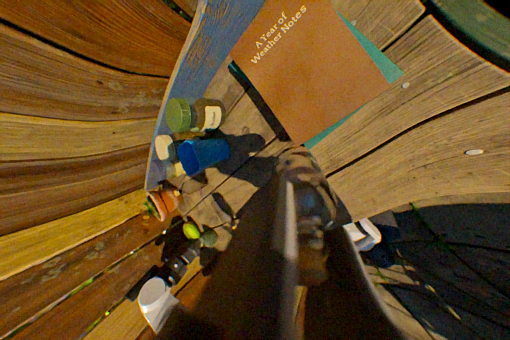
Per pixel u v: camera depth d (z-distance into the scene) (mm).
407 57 124
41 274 320
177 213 631
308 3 122
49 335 305
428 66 121
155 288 301
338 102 146
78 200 343
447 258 708
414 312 908
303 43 140
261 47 167
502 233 602
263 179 294
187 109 208
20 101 157
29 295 309
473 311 755
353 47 117
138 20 143
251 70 187
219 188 383
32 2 122
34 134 184
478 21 281
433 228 686
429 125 131
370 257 625
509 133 117
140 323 357
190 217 563
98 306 333
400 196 167
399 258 803
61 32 131
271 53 164
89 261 351
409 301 896
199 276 537
